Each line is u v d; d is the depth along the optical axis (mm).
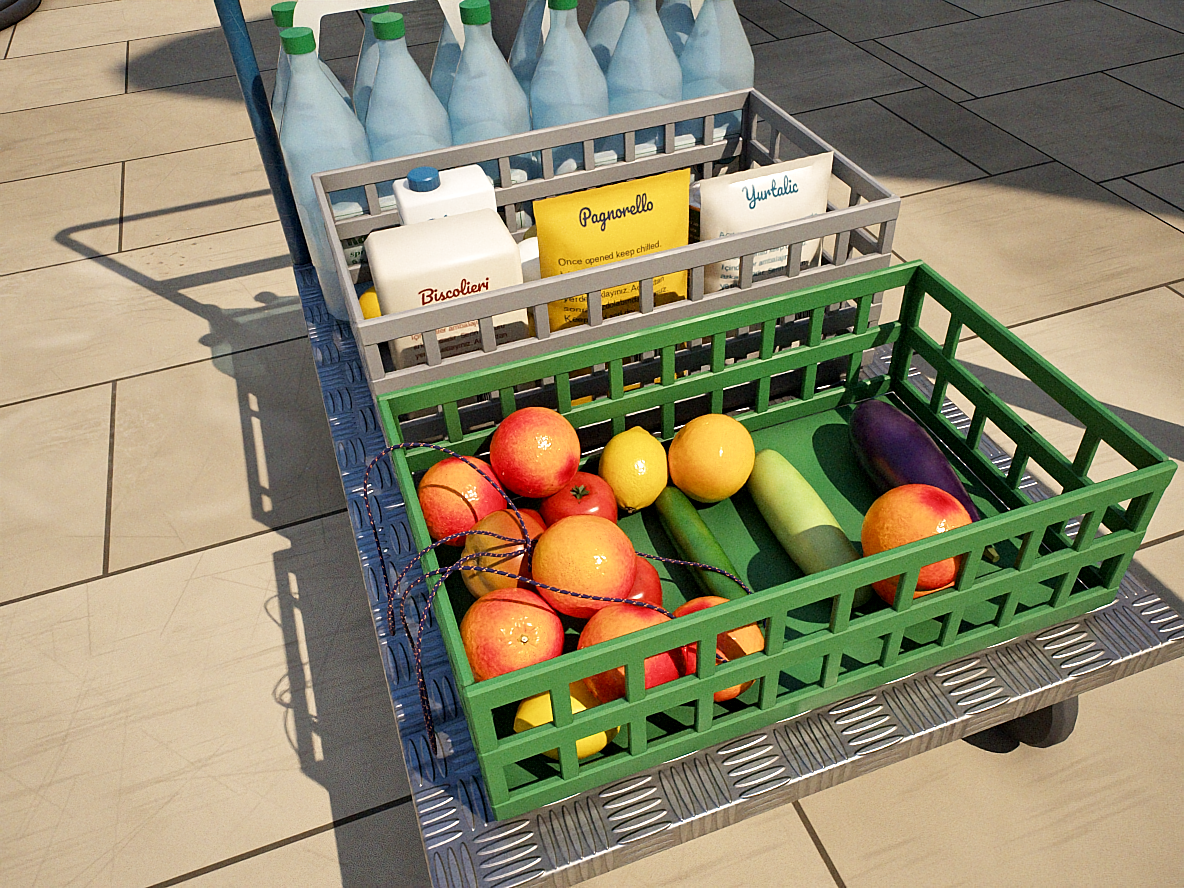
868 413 844
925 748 697
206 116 2119
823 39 2269
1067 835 814
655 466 818
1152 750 868
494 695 547
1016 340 761
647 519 839
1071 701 795
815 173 920
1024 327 1362
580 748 644
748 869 806
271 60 2369
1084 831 816
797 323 918
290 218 1192
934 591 704
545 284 792
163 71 2348
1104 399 1235
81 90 2277
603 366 869
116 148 2012
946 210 1626
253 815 867
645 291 833
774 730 691
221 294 1550
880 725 689
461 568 604
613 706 601
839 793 852
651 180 857
